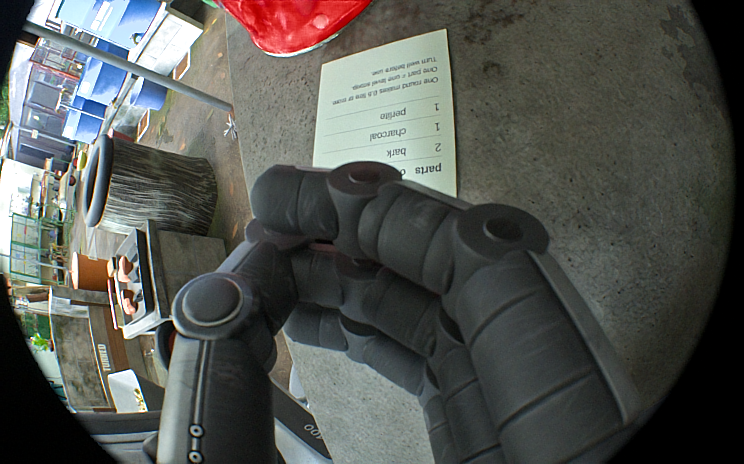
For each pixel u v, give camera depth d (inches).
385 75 9.15
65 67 145.83
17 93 174.44
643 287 4.73
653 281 4.62
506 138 7.11
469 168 7.46
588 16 6.28
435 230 3.09
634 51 5.52
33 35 28.84
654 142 5.11
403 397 7.02
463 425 2.49
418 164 8.09
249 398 2.62
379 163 4.13
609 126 5.80
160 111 95.51
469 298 2.54
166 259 48.77
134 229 46.47
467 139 7.62
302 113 10.67
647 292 4.65
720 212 3.77
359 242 3.63
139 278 43.66
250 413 2.48
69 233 190.20
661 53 5.06
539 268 2.37
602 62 6.02
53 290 62.16
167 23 82.61
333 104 9.94
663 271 4.52
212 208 64.88
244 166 11.77
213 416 2.22
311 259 4.48
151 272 43.99
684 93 4.65
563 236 6.02
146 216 54.32
